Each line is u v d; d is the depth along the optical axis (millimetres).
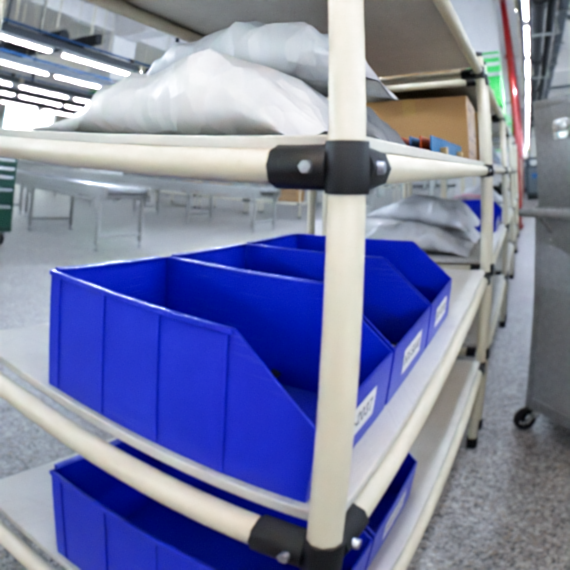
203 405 341
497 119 2387
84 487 428
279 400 311
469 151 1491
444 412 803
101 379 404
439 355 583
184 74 512
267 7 921
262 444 303
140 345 395
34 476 519
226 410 329
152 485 300
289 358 511
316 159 319
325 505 229
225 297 584
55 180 4554
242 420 319
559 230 1150
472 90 1701
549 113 1290
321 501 232
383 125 787
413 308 639
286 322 529
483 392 1121
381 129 735
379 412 419
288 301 537
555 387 981
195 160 376
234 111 466
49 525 408
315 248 969
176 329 380
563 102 1234
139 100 555
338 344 270
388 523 421
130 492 483
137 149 418
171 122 518
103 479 456
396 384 474
